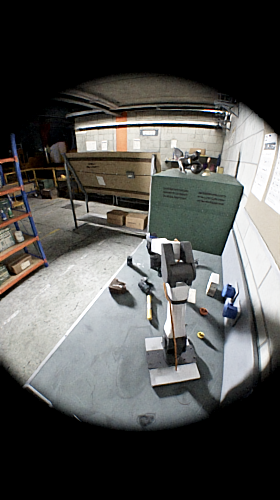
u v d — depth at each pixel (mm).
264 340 390
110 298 861
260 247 590
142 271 1062
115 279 931
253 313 511
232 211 1143
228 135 2780
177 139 4225
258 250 604
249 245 724
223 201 1131
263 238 544
